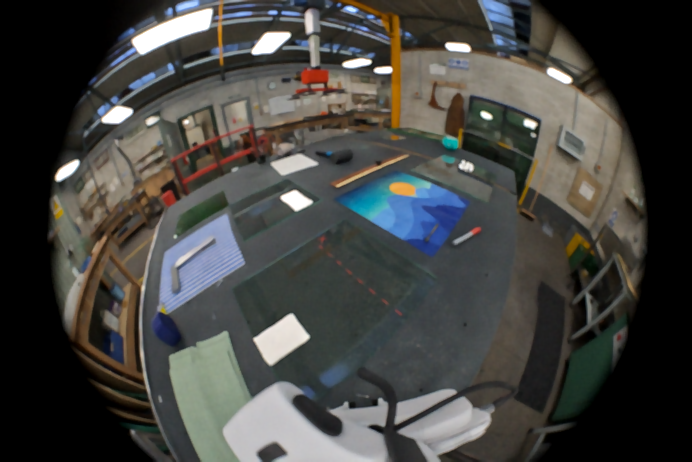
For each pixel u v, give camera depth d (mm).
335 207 559
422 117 2648
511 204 556
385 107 8691
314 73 1425
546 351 496
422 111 2572
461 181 705
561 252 1172
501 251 371
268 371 210
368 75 7383
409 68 2154
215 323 265
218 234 487
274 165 960
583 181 744
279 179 779
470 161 977
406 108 2768
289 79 5204
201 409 111
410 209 533
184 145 3860
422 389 179
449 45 2032
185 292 312
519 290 1013
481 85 1488
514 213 505
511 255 355
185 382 141
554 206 1397
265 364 219
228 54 3283
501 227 446
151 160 2988
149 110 2037
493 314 250
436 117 2447
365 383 200
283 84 5203
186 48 1518
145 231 2085
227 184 830
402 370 210
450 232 443
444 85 1952
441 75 1860
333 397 183
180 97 2750
